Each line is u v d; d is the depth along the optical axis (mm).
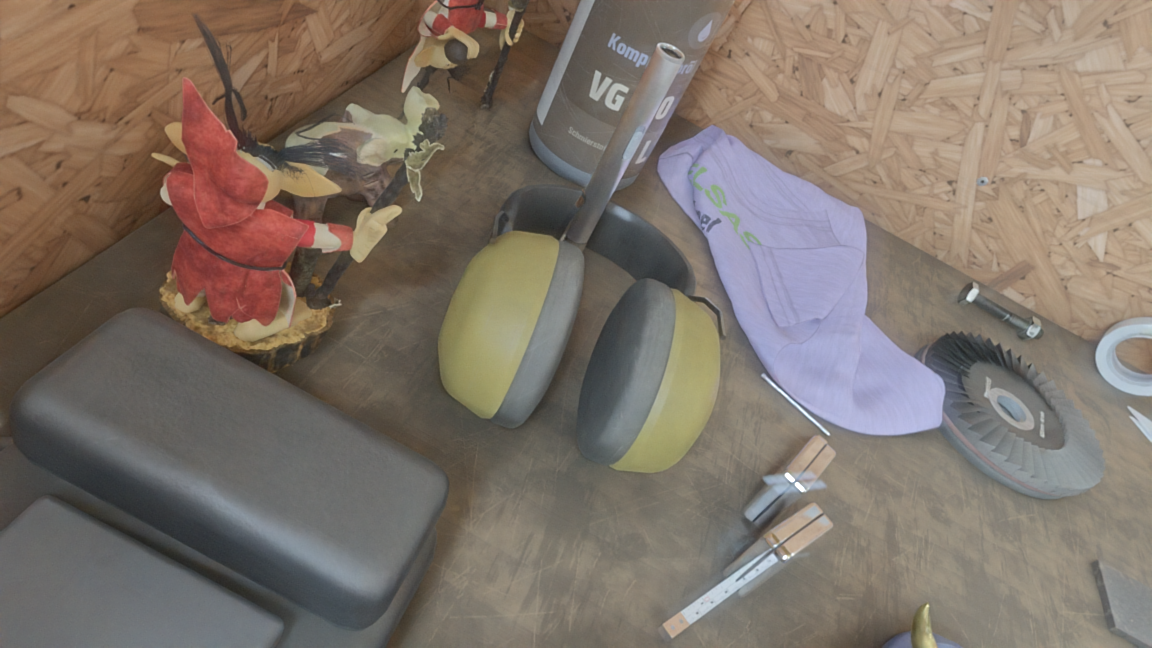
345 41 464
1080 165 585
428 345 376
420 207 444
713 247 520
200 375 233
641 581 332
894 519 419
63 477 221
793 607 353
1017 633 396
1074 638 410
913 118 602
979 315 617
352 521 220
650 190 555
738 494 387
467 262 427
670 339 320
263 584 221
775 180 596
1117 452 554
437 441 340
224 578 226
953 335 550
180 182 274
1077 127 570
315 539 213
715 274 513
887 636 363
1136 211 591
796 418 445
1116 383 619
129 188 341
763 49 606
